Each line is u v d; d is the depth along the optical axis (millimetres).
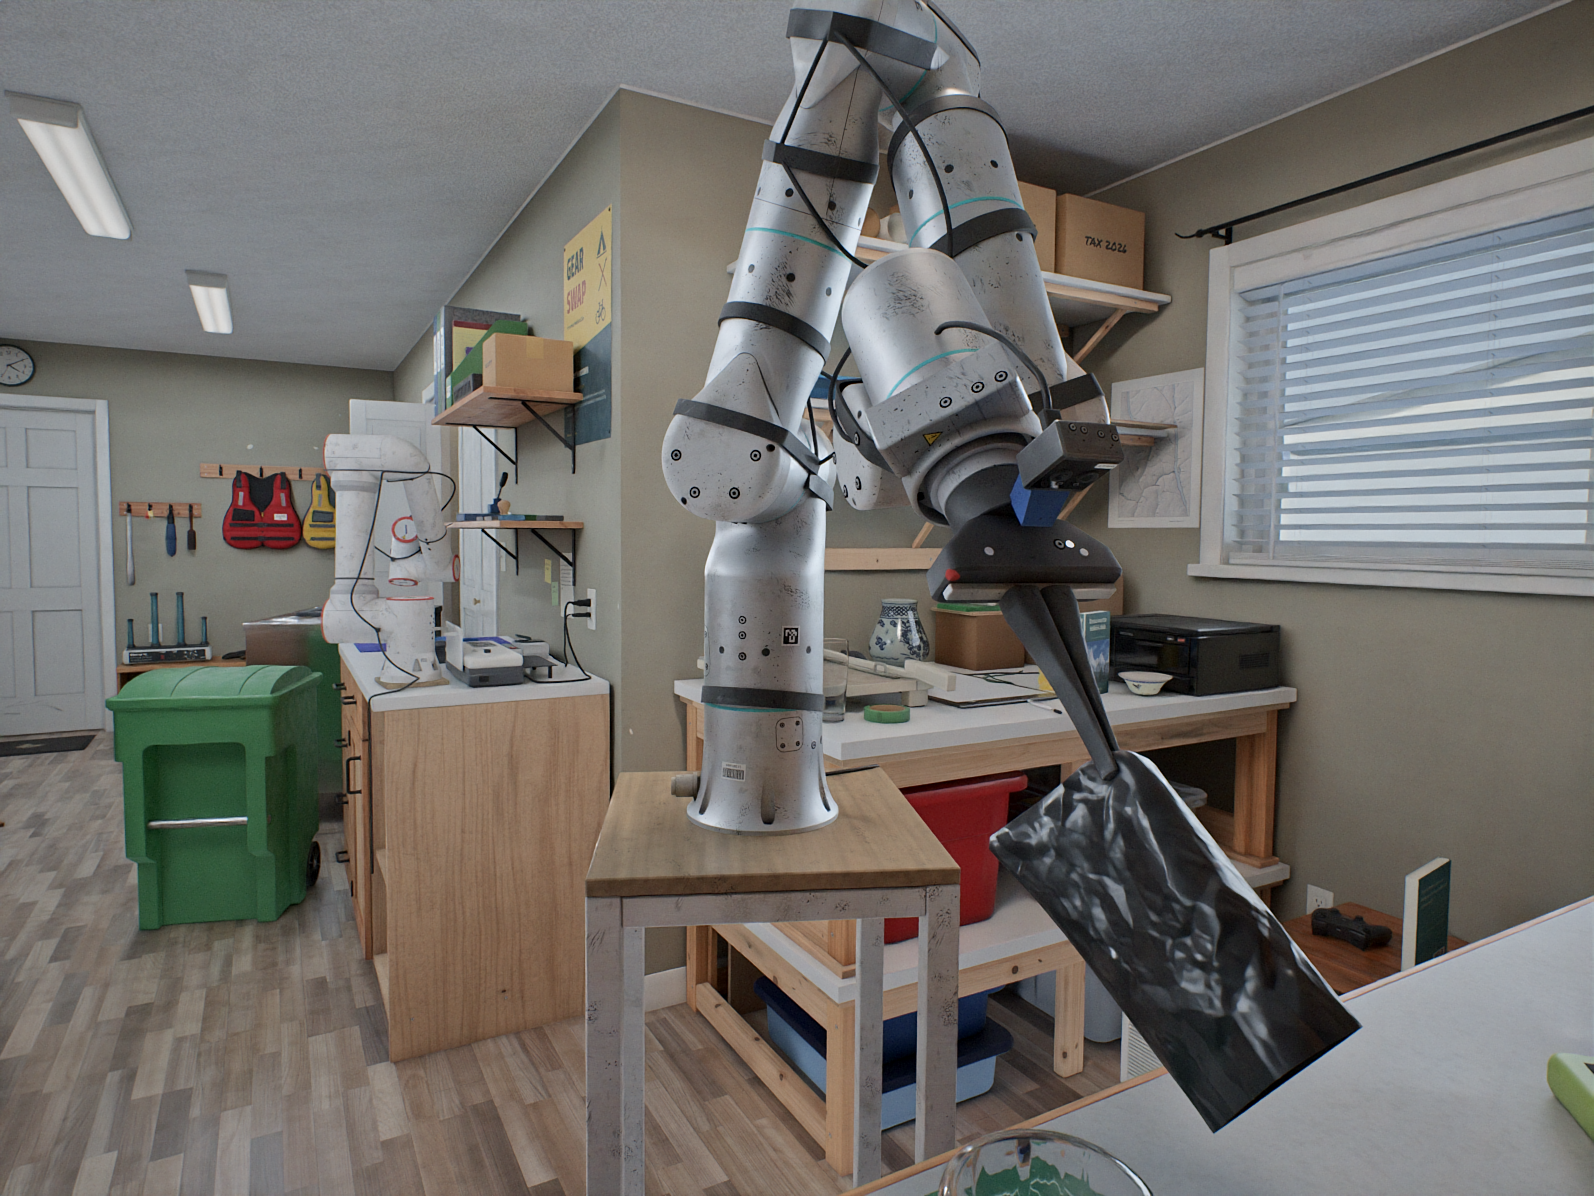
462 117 2610
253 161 2936
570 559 2885
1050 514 564
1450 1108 513
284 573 6478
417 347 5674
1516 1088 533
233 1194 1848
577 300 2765
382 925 2660
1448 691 2219
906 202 825
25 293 4625
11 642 5846
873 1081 1190
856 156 839
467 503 4455
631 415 2470
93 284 4441
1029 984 2619
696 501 867
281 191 3195
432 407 5255
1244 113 2541
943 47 851
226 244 3797
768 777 935
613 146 2464
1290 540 2572
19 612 5847
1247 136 2643
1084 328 3181
